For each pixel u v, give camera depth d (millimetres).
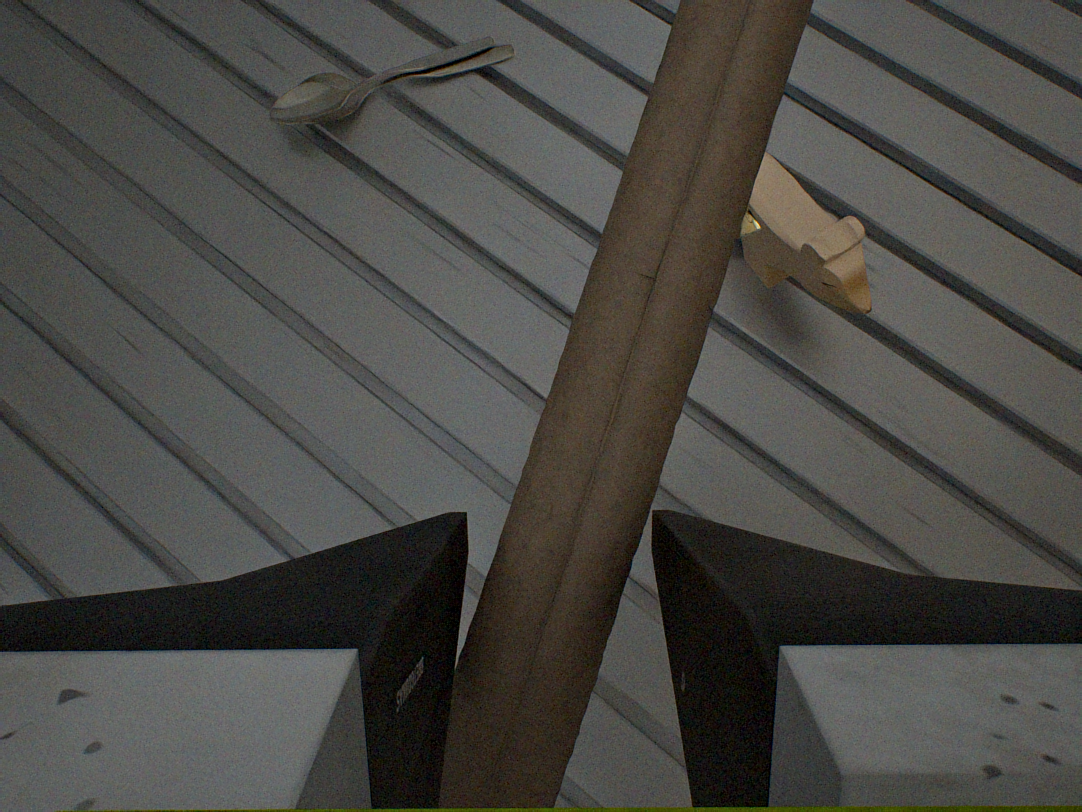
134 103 503
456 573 100
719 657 67
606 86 483
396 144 483
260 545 428
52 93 508
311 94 487
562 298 452
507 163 475
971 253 443
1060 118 459
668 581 97
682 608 87
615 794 387
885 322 436
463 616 412
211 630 57
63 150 497
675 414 99
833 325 438
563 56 490
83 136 498
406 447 436
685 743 86
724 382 434
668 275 96
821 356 434
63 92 507
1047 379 423
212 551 429
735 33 99
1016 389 423
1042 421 418
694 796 81
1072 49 469
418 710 71
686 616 84
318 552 84
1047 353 426
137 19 518
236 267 483
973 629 56
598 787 389
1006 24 476
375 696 54
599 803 387
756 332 439
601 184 467
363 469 435
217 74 503
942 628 56
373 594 66
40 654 50
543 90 485
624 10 496
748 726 58
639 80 489
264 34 508
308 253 469
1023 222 446
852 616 58
